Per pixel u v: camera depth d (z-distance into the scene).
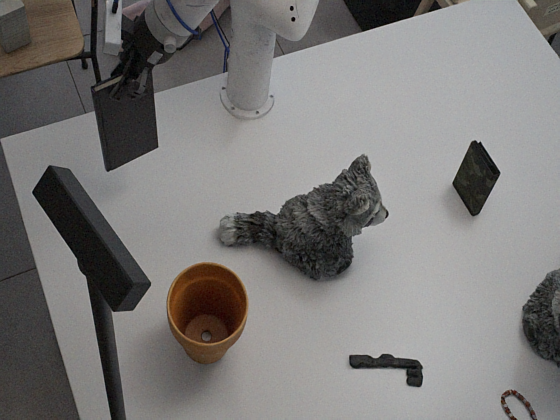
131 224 1.475
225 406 1.317
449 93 1.766
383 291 1.475
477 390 1.397
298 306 1.434
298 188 1.571
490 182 1.504
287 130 1.645
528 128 1.743
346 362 1.390
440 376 1.401
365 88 1.738
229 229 1.453
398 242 1.537
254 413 1.318
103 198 1.496
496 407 1.385
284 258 1.483
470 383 1.402
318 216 1.390
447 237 1.560
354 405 1.350
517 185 1.654
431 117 1.720
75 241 0.594
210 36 2.953
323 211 1.389
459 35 1.869
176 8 1.108
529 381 1.420
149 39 1.158
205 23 2.891
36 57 2.188
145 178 1.533
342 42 1.802
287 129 1.646
